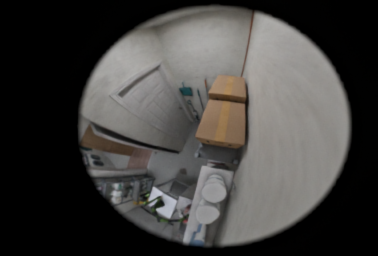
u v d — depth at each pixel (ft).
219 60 2.665
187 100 5.962
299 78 0.281
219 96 1.527
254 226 0.217
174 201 2.532
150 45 1.411
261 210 0.303
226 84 1.652
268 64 0.665
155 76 2.775
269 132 0.660
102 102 0.879
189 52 2.360
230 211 0.769
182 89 4.465
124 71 1.183
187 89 4.422
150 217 2.356
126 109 1.788
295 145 0.322
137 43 0.917
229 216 0.688
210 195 0.751
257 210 0.338
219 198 0.718
